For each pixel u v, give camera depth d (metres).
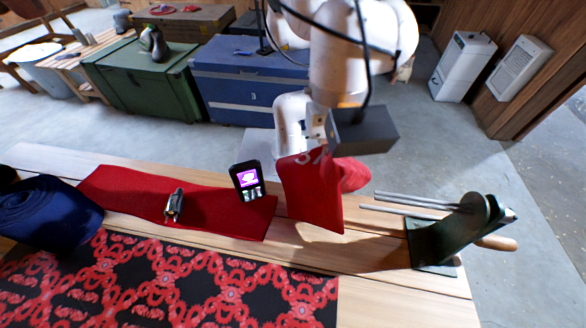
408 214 0.416
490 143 1.852
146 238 0.437
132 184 0.525
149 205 0.488
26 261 0.409
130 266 0.403
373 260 0.412
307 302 0.366
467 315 0.356
